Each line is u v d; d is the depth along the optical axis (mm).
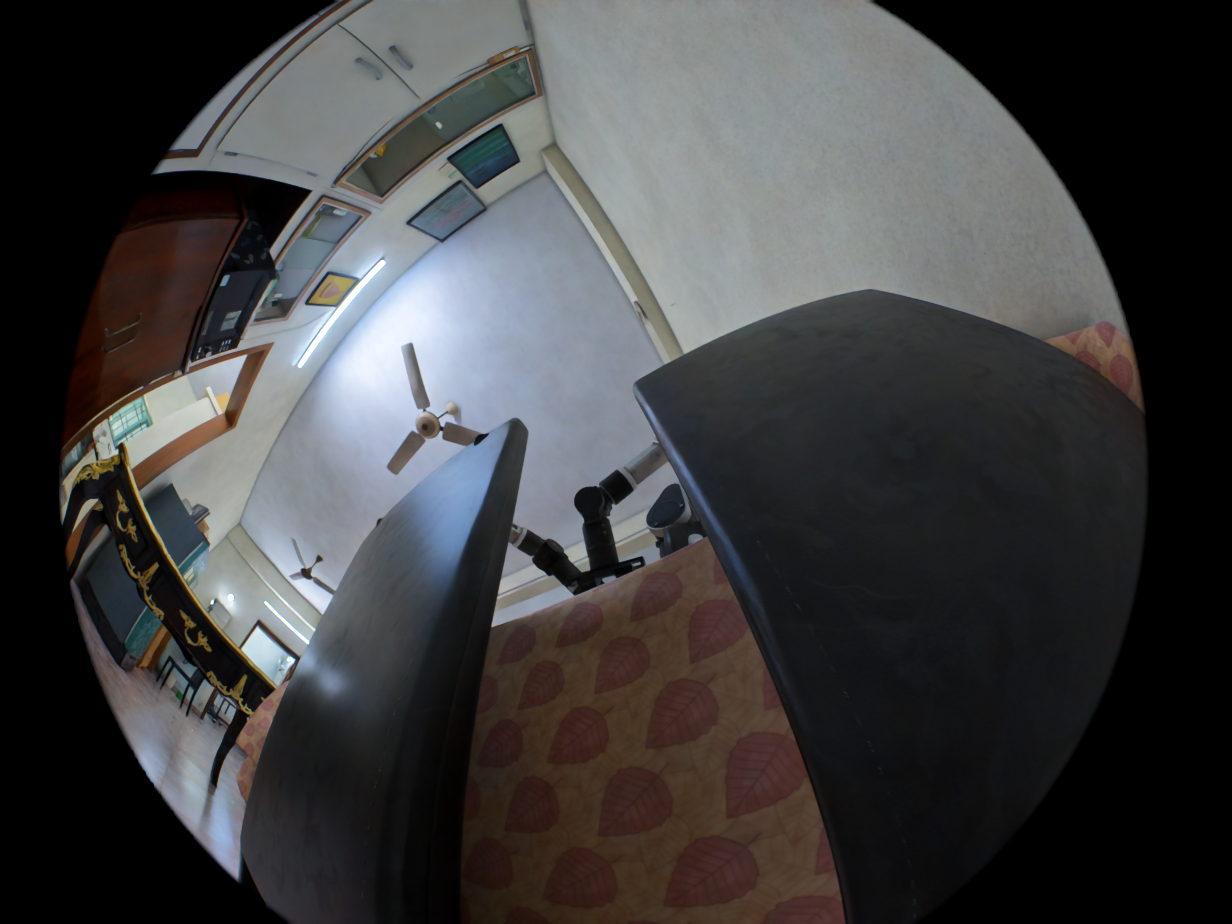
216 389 1954
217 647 441
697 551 236
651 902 53
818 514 116
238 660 511
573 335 2223
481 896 63
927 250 199
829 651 75
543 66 551
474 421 2494
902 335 171
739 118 303
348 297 1546
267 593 3038
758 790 87
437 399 2384
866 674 62
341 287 1361
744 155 382
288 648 3006
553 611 266
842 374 174
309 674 171
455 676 118
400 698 99
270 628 2813
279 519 2887
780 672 82
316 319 1465
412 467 2657
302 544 3083
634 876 69
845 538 101
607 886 66
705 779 103
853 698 59
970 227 110
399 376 2262
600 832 96
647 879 66
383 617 166
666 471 2786
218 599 2061
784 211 418
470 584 163
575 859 84
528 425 2537
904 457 107
